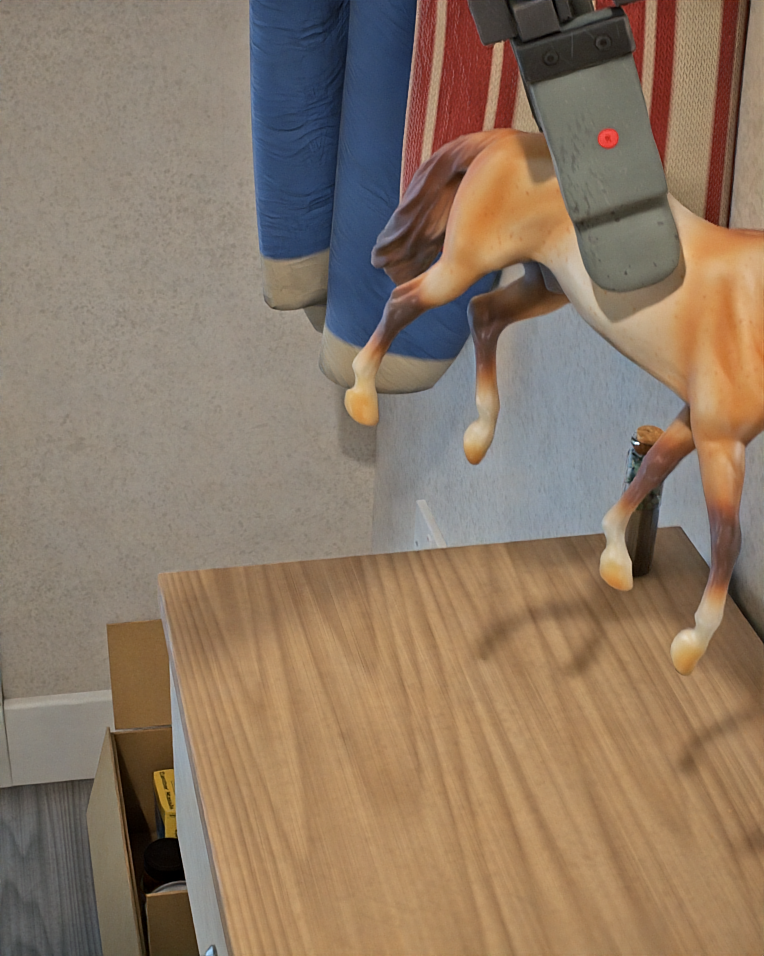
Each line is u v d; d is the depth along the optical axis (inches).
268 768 28.73
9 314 64.97
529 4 16.56
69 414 67.86
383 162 48.01
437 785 28.48
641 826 27.66
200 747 29.16
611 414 42.32
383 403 69.69
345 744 29.39
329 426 70.92
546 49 16.75
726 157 33.21
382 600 33.49
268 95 47.04
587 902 26.01
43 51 59.82
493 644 32.26
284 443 70.86
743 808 28.11
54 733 75.43
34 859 72.15
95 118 61.63
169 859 66.87
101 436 68.72
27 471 68.78
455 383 57.66
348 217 49.19
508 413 51.54
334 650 31.91
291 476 71.79
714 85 32.23
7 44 59.37
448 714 30.26
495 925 25.51
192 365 67.97
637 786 28.59
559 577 34.46
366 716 30.13
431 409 61.43
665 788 28.56
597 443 43.57
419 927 25.42
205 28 60.77
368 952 24.91
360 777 28.60
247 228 65.37
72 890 70.55
